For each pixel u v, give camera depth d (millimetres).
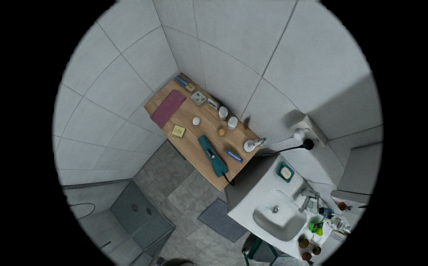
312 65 170
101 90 403
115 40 294
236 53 313
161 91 759
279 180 578
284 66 231
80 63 219
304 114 290
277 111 388
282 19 138
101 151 629
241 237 1184
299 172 578
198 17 263
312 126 267
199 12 241
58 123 233
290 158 557
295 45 166
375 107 90
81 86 284
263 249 870
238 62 342
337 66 124
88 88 326
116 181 1001
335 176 316
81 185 516
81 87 287
